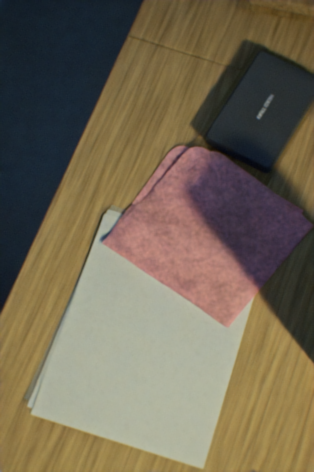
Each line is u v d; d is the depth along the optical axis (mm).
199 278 1240
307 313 1231
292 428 1176
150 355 1211
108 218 1284
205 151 1310
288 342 1217
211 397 1189
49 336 1228
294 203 1290
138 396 1192
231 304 1226
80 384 1199
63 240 1277
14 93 2406
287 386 1196
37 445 1175
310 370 1203
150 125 1340
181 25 1402
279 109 1318
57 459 1168
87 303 1239
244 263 1247
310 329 1223
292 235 1266
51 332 1230
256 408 1186
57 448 1173
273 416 1182
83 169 1317
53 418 1184
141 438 1172
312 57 1376
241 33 1394
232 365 1204
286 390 1194
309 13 1392
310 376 1200
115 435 1174
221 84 1363
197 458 1161
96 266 1259
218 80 1365
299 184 1300
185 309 1233
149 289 1245
